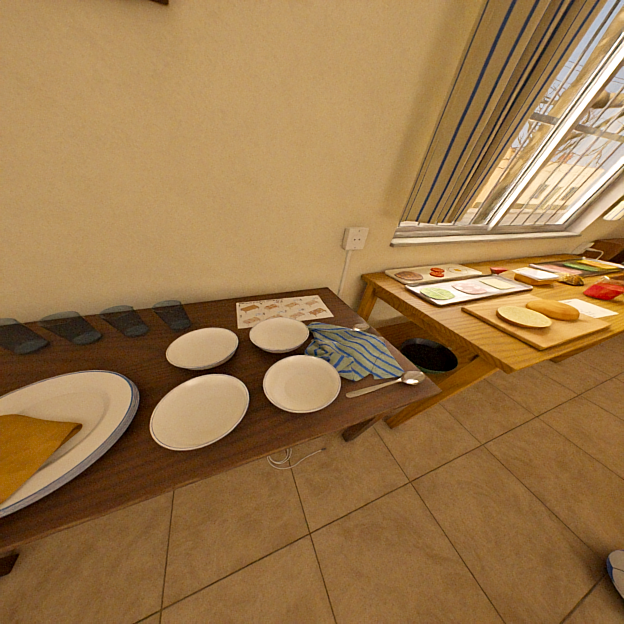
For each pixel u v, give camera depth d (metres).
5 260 0.453
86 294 0.564
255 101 0.393
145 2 0.288
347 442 0.955
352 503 0.772
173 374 0.434
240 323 0.599
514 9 0.343
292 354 0.501
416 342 1.009
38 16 0.272
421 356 0.940
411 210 0.608
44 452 0.276
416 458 0.911
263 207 0.541
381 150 0.528
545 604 0.601
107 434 0.301
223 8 0.310
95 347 0.491
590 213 1.149
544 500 0.806
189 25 0.312
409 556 0.667
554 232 1.197
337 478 0.836
